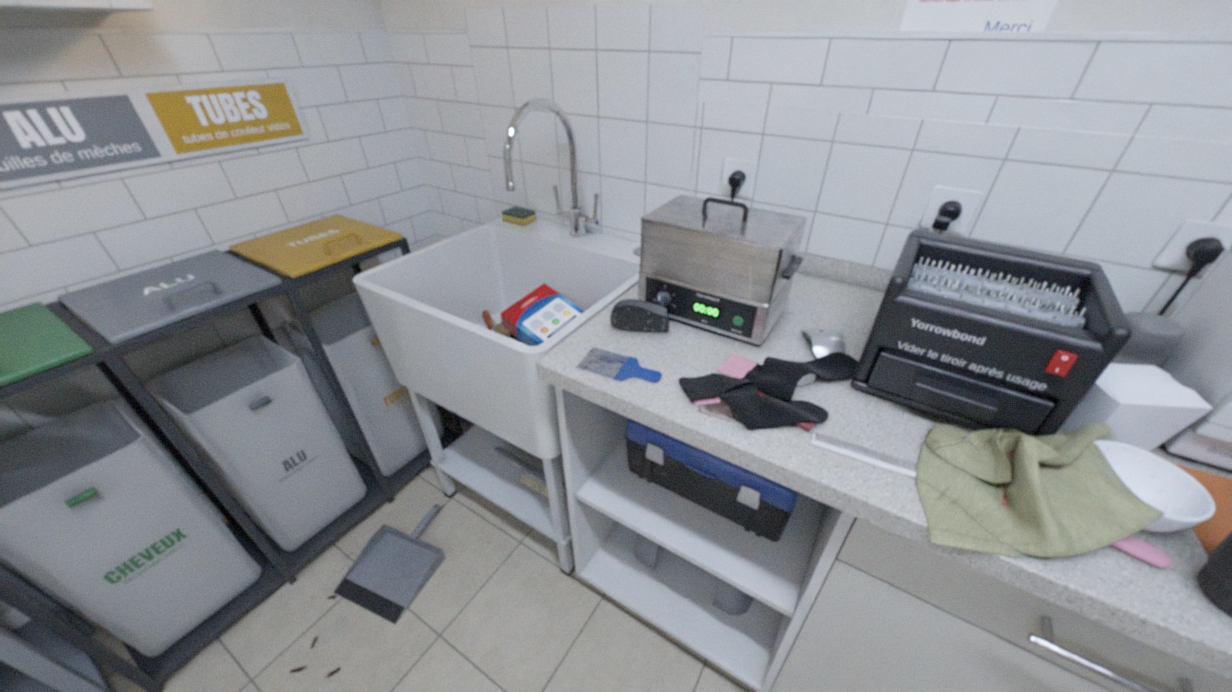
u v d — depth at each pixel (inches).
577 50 45.27
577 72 46.42
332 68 53.73
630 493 43.18
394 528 58.39
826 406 28.45
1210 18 25.24
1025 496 21.01
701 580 50.25
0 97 35.16
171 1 41.46
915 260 30.44
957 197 34.68
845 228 40.27
